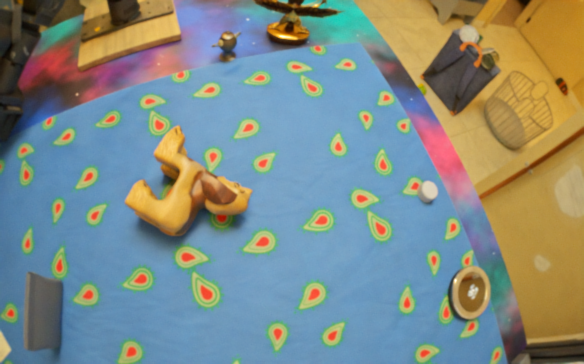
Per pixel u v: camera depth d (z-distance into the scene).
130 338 0.334
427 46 1.759
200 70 0.495
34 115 0.412
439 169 0.507
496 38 2.095
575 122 0.654
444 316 0.414
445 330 0.406
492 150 1.538
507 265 1.111
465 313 0.402
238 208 0.373
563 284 0.811
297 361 0.363
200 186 0.366
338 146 0.485
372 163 0.485
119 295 0.351
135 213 0.373
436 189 0.469
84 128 0.422
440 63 1.404
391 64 0.581
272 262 0.405
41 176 0.380
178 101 0.467
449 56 1.332
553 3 1.741
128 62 0.481
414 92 0.563
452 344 0.399
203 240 0.399
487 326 0.418
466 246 0.463
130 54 0.488
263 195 0.436
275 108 0.490
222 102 0.478
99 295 0.345
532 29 2.163
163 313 0.356
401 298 0.415
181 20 0.536
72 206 0.378
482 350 0.401
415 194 0.479
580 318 0.714
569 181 0.737
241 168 0.444
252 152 0.456
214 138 0.454
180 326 0.354
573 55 1.819
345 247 0.429
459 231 0.470
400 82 0.566
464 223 0.479
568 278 0.785
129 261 0.370
